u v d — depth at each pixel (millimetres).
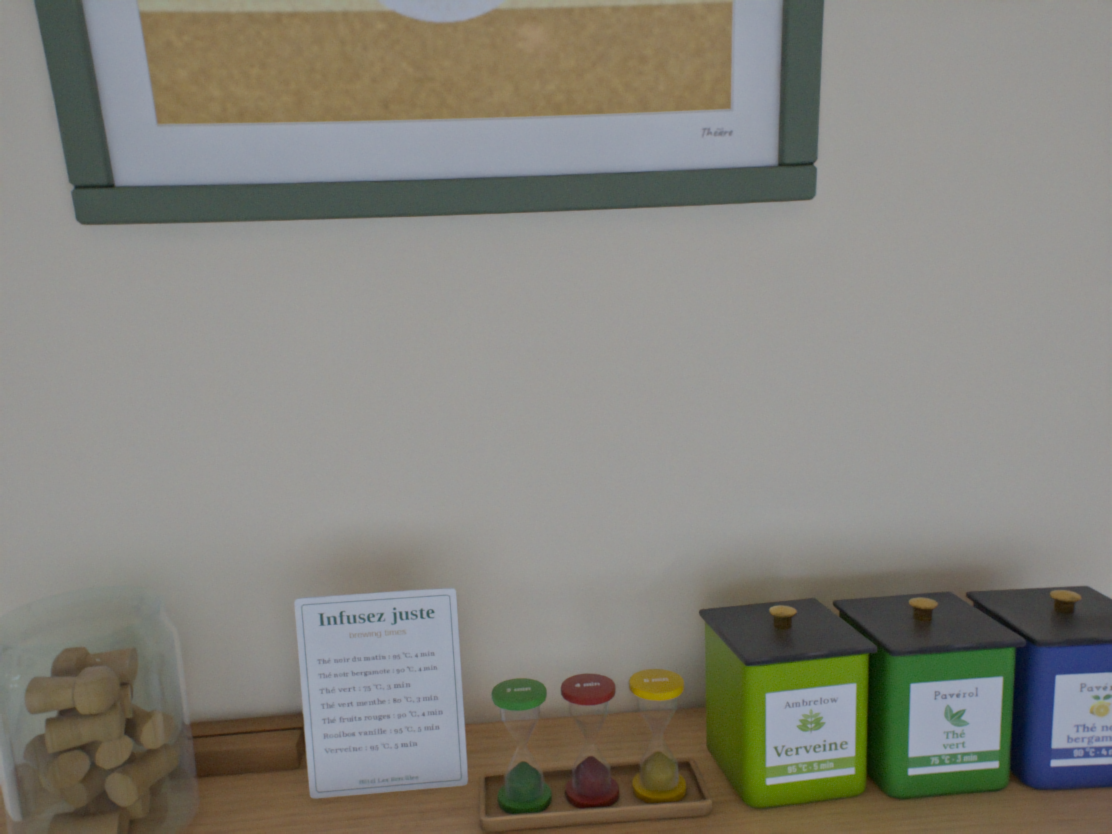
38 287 661
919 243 700
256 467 701
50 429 683
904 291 707
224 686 739
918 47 668
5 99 633
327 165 645
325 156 643
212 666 734
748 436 724
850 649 616
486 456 712
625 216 679
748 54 649
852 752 634
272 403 691
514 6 631
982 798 643
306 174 645
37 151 641
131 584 714
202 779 699
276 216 642
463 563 730
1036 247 707
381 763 654
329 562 722
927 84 674
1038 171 694
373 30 628
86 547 705
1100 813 627
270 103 634
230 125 635
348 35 628
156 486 698
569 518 728
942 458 740
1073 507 757
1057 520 759
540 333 694
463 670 751
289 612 729
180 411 687
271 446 698
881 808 634
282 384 688
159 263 663
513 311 688
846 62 667
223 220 641
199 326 674
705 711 763
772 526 743
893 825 616
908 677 619
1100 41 677
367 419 699
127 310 668
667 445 721
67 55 611
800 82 647
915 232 698
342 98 636
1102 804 636
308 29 625
